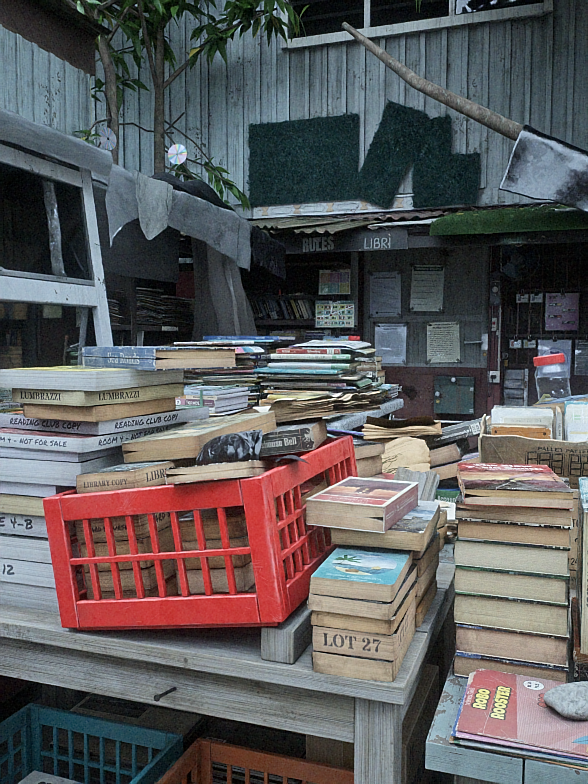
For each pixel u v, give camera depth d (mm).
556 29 4312
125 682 1010
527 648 982
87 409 1043
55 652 1047
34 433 1085
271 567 893
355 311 4834
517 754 813
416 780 1390
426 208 4298
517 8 4334
